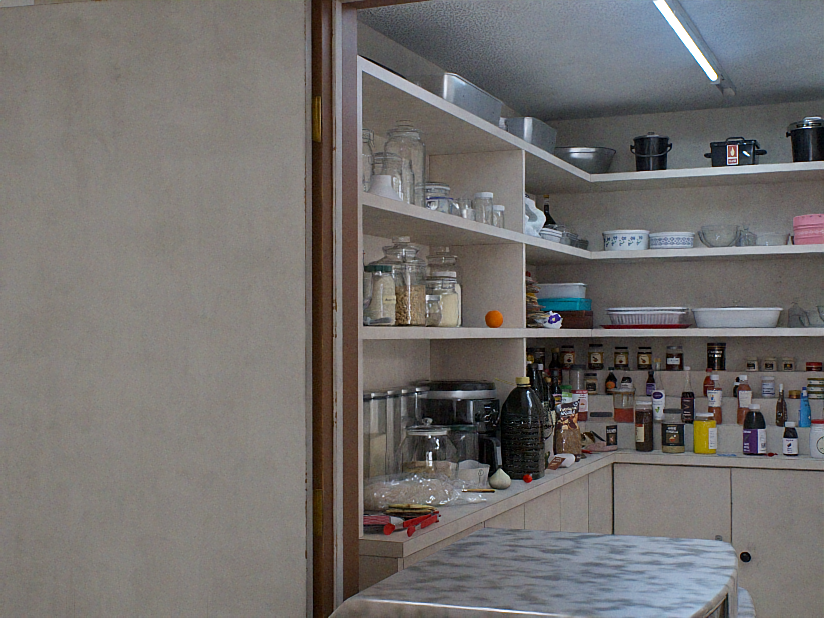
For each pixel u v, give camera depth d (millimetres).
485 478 3836
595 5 3618
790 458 4690
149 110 2316
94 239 2339
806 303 5119
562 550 2275
